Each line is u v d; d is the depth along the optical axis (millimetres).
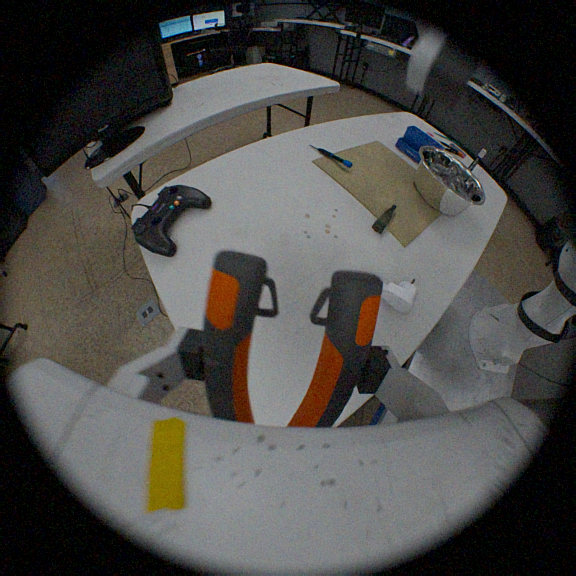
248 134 1469
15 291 857
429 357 394
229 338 71
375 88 2038
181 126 524
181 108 587
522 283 1131
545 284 1166
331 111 1735
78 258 1000
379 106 1958
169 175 1266
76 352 795
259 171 436
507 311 320
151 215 340
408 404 70
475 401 353
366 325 73
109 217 1122
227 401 78
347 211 405
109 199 1083
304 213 396
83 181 1285
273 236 373
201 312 318
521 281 1137
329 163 455
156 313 917
